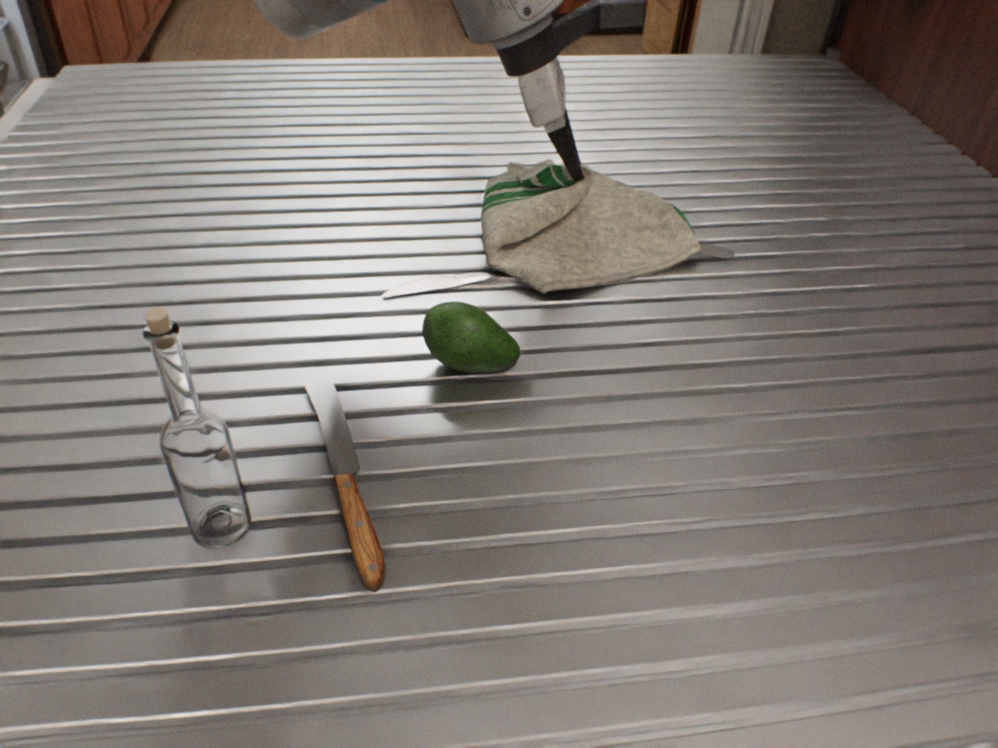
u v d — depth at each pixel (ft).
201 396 2.050
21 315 2.278
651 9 6.553
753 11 4.414
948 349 2.321
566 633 1.580
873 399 2.112
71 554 1.639
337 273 2.509
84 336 2.211
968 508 1.819
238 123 3.390
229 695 1.416
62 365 2.110
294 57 10.777
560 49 2.400
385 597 1.611
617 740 1.416
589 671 1.479
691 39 5.933
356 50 11.086
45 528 1.688
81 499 1.772
